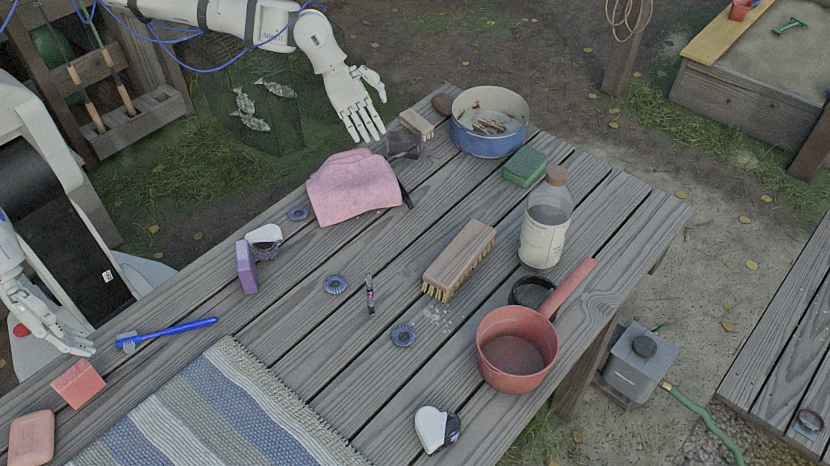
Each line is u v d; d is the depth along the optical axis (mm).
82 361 1048
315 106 2787
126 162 2667
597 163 1459
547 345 1093
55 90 2331
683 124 2826
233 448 1007
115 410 1060
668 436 1871
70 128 2450
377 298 1209
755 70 2728
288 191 2547
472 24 3372
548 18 3410
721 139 2757
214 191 2540
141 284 1475
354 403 1067
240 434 1022
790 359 2044
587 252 1284
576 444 1859
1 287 947
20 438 1001
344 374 1103
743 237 2382
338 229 1325
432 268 1190
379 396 1075
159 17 1258
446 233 1318
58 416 1054
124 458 997
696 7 3478
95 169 2626
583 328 1164
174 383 1082
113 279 1401
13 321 1696
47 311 940
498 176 1431
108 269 1381
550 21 3387
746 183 2575
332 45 1264
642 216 1349
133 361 1120
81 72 2614
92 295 1376
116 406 1065
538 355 1125
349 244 1298
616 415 1915
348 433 1032
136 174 2614
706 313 2158
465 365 1114
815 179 2588
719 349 2069
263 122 2566
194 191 2546
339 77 1318
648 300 2195
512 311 1102
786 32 2917
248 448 1007
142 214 2465
